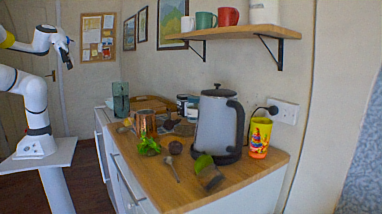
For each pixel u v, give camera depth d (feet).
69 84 7.894
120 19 8.391
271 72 2.402
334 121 1.680
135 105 4.604
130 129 3.022
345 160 1.604
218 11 2.436
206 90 2.141
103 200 5.179
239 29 1.946
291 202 2.192
